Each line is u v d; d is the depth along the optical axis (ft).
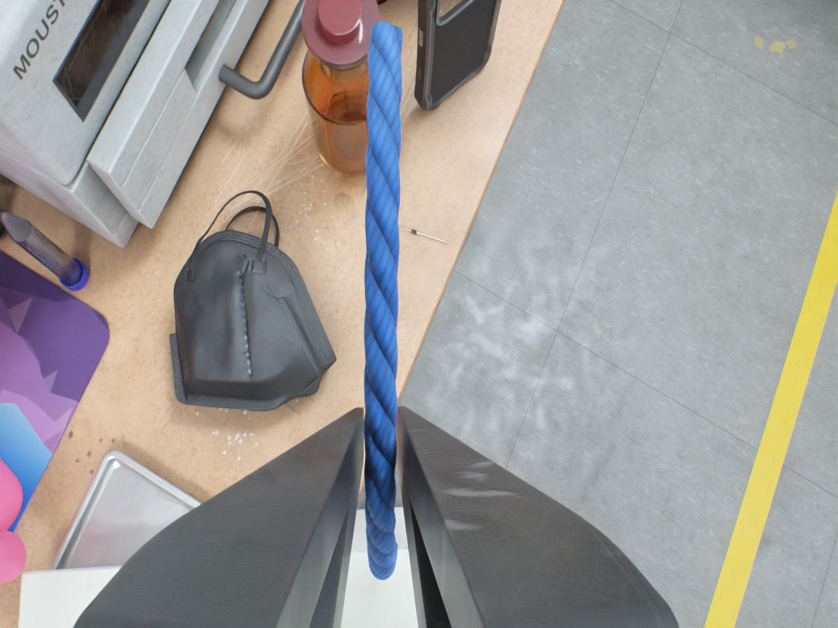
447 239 2.084
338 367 2.002
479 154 2.138
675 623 0.237
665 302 4.816
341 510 0.381
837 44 5.230
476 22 1.946
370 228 0.411
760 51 5.200
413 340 2.023
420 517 0.378
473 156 2.137
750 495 4.586
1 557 1.632
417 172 2.121
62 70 1.488
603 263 4.856
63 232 2.053
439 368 4.683
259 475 0.350
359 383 1.995
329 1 1.627
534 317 4.769
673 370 4.728
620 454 4.612
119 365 1.985
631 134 5.044
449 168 2.127
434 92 2.084
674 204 4.953
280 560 0.273
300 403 1.980
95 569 1.759
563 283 4.820
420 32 1.822
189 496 1.887
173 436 1.952
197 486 1.929
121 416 1.959
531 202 4.925
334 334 2.020
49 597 1.742
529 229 4.887
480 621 0.242
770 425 4.677
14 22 1.333
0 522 1.805
